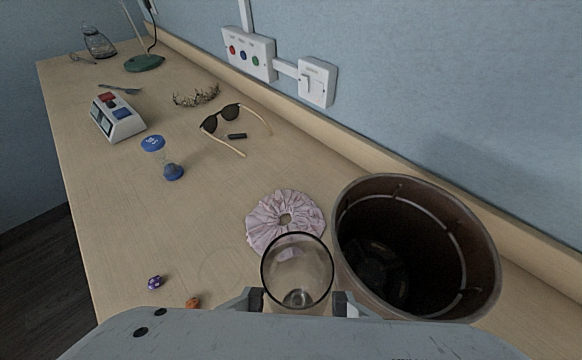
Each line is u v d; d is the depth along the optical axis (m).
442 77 0.301
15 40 0.945
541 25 0.215
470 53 0.266
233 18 0.591
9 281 1.189
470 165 0.336
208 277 0.343
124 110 0.576
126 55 1.012
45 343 1.000
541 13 0.212
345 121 0.484
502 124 0.280
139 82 0.817
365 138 0.454
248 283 0.336
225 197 0.447
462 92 0.293
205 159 0.525
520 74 0.244
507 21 0.230
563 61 0.217
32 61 1.008
